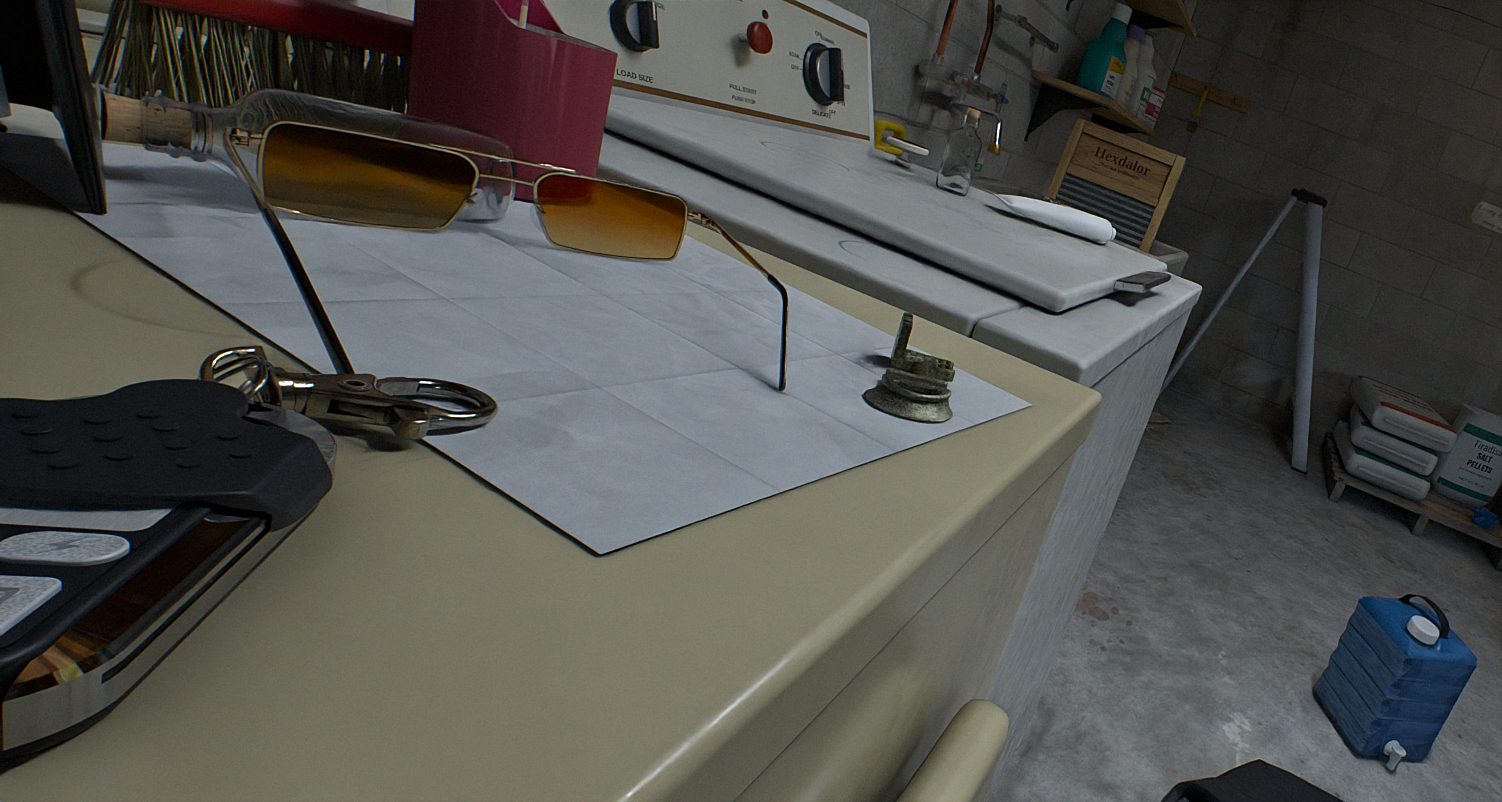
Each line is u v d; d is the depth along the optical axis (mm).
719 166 597
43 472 117
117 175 253
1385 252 3905
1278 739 1686
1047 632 982
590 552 171
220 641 123
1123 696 1632
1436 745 1889
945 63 1726
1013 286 574
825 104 1046
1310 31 3772
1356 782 1645
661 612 163
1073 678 1628
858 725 238
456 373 216
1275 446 3911
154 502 121
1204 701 1718
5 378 157
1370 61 3748
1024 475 310
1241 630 2068
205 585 121
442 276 269
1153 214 2153
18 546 107
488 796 116
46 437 123
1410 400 3666
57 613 102
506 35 348
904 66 1575
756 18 908
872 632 202
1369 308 3972
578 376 239
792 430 257
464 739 123
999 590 382
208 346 190
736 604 173
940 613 283
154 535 118
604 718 135
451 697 128
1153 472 2939
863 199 635
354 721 119
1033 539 421
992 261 583
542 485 185
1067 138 2745
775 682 158
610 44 720
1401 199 3844
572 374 239
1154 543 2371
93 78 319
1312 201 3459
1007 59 2021
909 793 304
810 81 1008
